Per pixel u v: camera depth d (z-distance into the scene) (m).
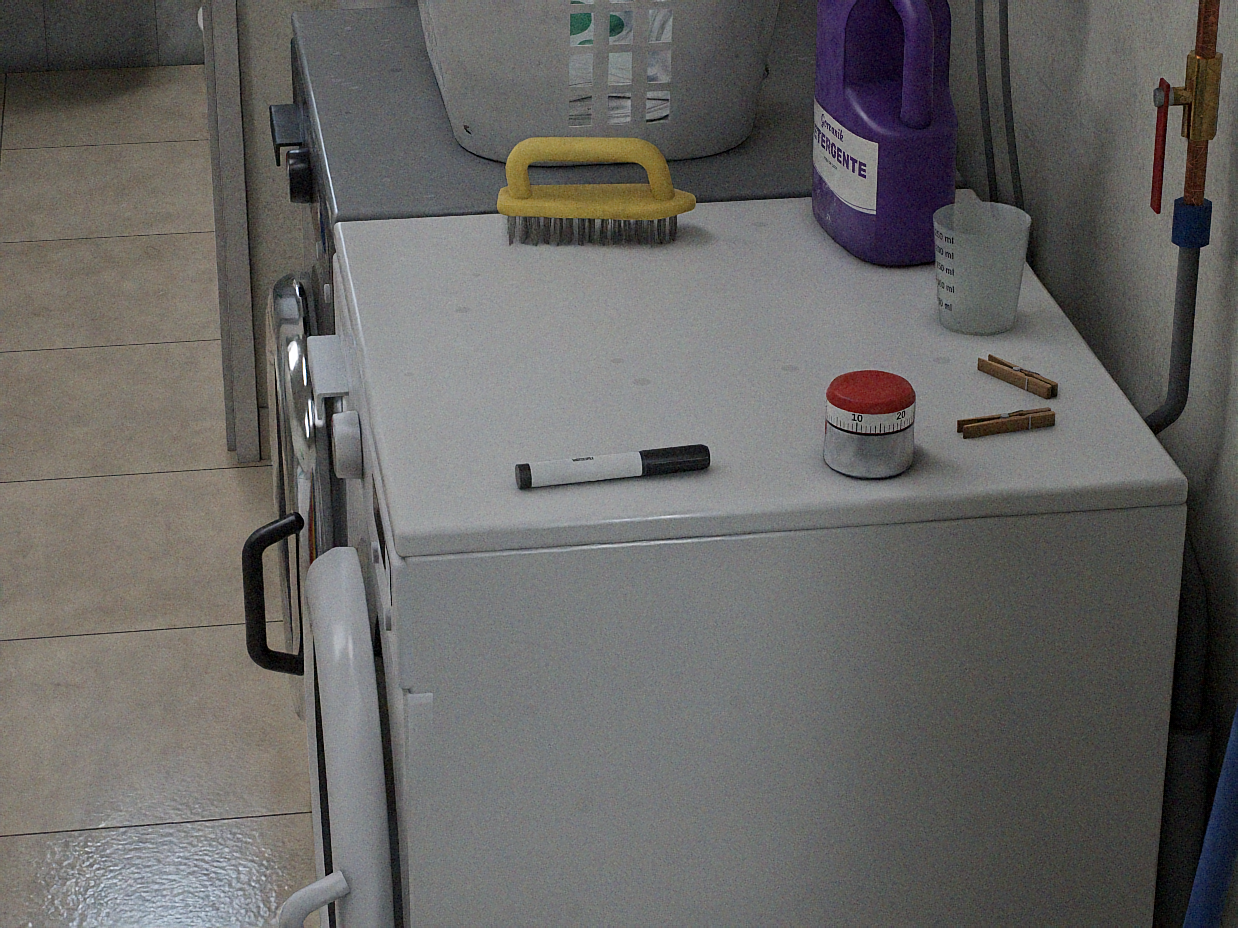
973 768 2.265
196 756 3.533
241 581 3.923
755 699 2.214
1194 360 2.374
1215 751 2.384
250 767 3.511
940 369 2.367
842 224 2.579
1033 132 2.773
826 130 2.587
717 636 2.188
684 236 2.621
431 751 2.192
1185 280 2.278
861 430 2.174
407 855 2.237
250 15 4.000
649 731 2.212
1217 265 2.309
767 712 2.220
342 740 2.355
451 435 2.259
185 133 5.469
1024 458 2.223
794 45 3.098
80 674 3.706
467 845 2.228
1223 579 2.340
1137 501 2.194
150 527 4.062
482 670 2.172
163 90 5.684
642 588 2.164
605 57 2.722
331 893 2.331
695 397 2.320
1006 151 2.865
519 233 2.604
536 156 2.581
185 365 4.542
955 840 2.288
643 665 2.189
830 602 2.191
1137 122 2.476
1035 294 2.503
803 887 2.286
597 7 2.695
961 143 3.025
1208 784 2.406
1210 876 2.079
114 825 3.400
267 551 3.999
